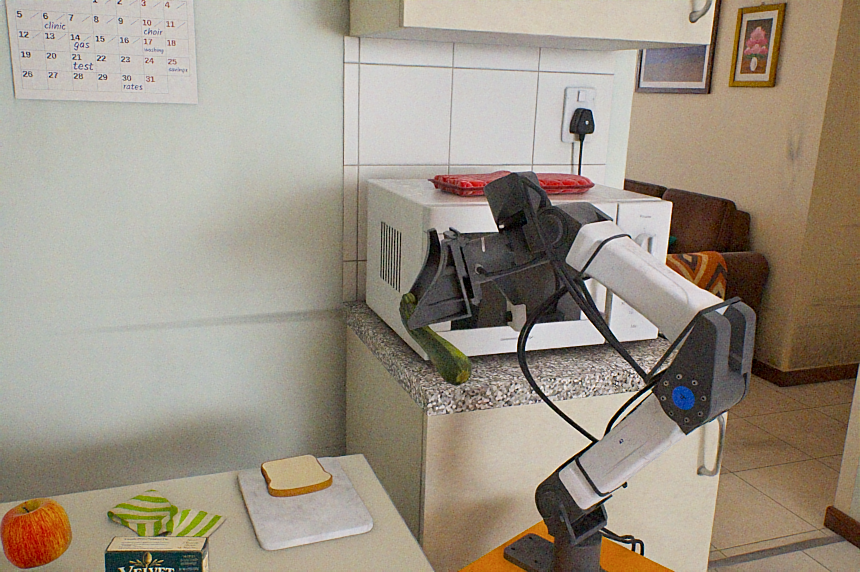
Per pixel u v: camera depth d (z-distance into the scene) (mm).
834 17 3410
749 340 855
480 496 1294
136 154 1444
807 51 3552
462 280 1012
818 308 3766
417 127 1612
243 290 1577
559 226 929
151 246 1494
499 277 1013
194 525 1091
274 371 1643
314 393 1687
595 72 1725
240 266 1563
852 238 3730
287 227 1577
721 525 2552
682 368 833
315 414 1701
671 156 4481
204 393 1602
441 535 1286
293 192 1563
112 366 1524
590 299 911
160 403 1575
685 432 856
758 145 3856
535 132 1710
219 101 1472
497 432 1274
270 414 1664
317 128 1549
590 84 1728
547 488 1015
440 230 1227
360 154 1584
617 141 1797
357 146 1578
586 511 982
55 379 1493
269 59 1485
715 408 826
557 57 1684
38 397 1490
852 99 3518
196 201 1502
